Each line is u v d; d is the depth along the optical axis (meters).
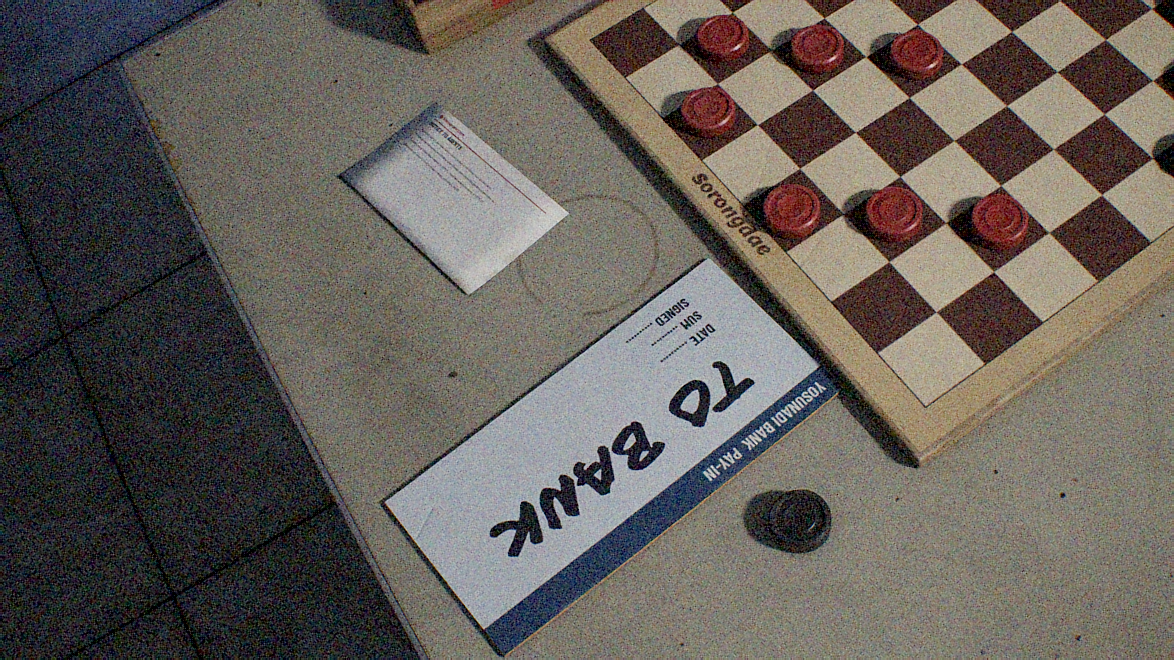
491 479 0.788
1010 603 0.707
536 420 0.801
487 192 0.888
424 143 0.916
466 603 0.754
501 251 0.865
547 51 0.938
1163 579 0.698
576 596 0.746
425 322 0.849
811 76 0.880
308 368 0.847
